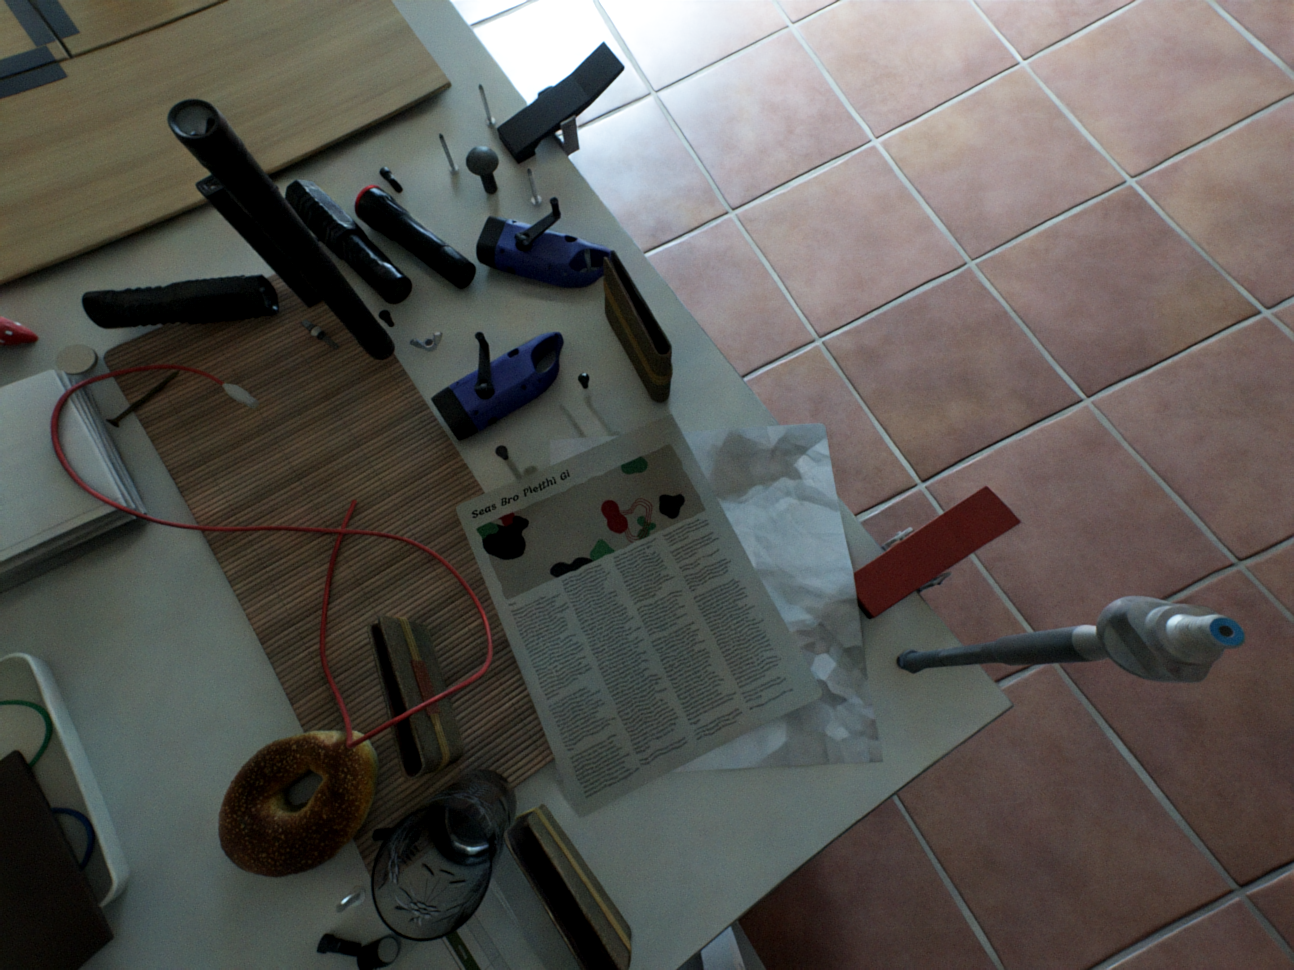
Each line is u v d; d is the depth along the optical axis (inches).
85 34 28.38
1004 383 61.01
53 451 22.61
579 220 26.51
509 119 27.13
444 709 20.22
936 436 59.64
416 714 17.99
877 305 63.66
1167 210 65.63
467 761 20.56
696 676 21.21
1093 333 62.21
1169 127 68.19
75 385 23.42
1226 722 52.63
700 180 68.26
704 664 21.31
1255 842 50.45
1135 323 62.38
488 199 26.86
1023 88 70.19
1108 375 60.97
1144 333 62.07
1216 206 65.54
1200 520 57.14
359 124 27.29
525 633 21.55
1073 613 54.97
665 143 69.64
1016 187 66.96
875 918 49.03
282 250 18.89
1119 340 61.94
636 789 20.35
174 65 28.04
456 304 25.49
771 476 23.20
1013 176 67.33
